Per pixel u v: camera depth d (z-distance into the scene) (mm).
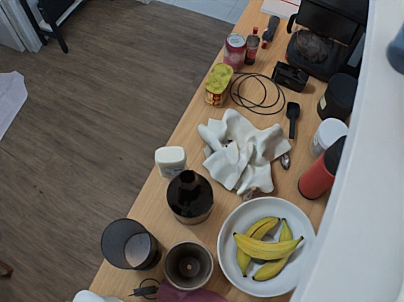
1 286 1477
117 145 1857
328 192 820
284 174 842
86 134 1887
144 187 828
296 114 909
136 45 2172
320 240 205
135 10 2329
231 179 794
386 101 241
